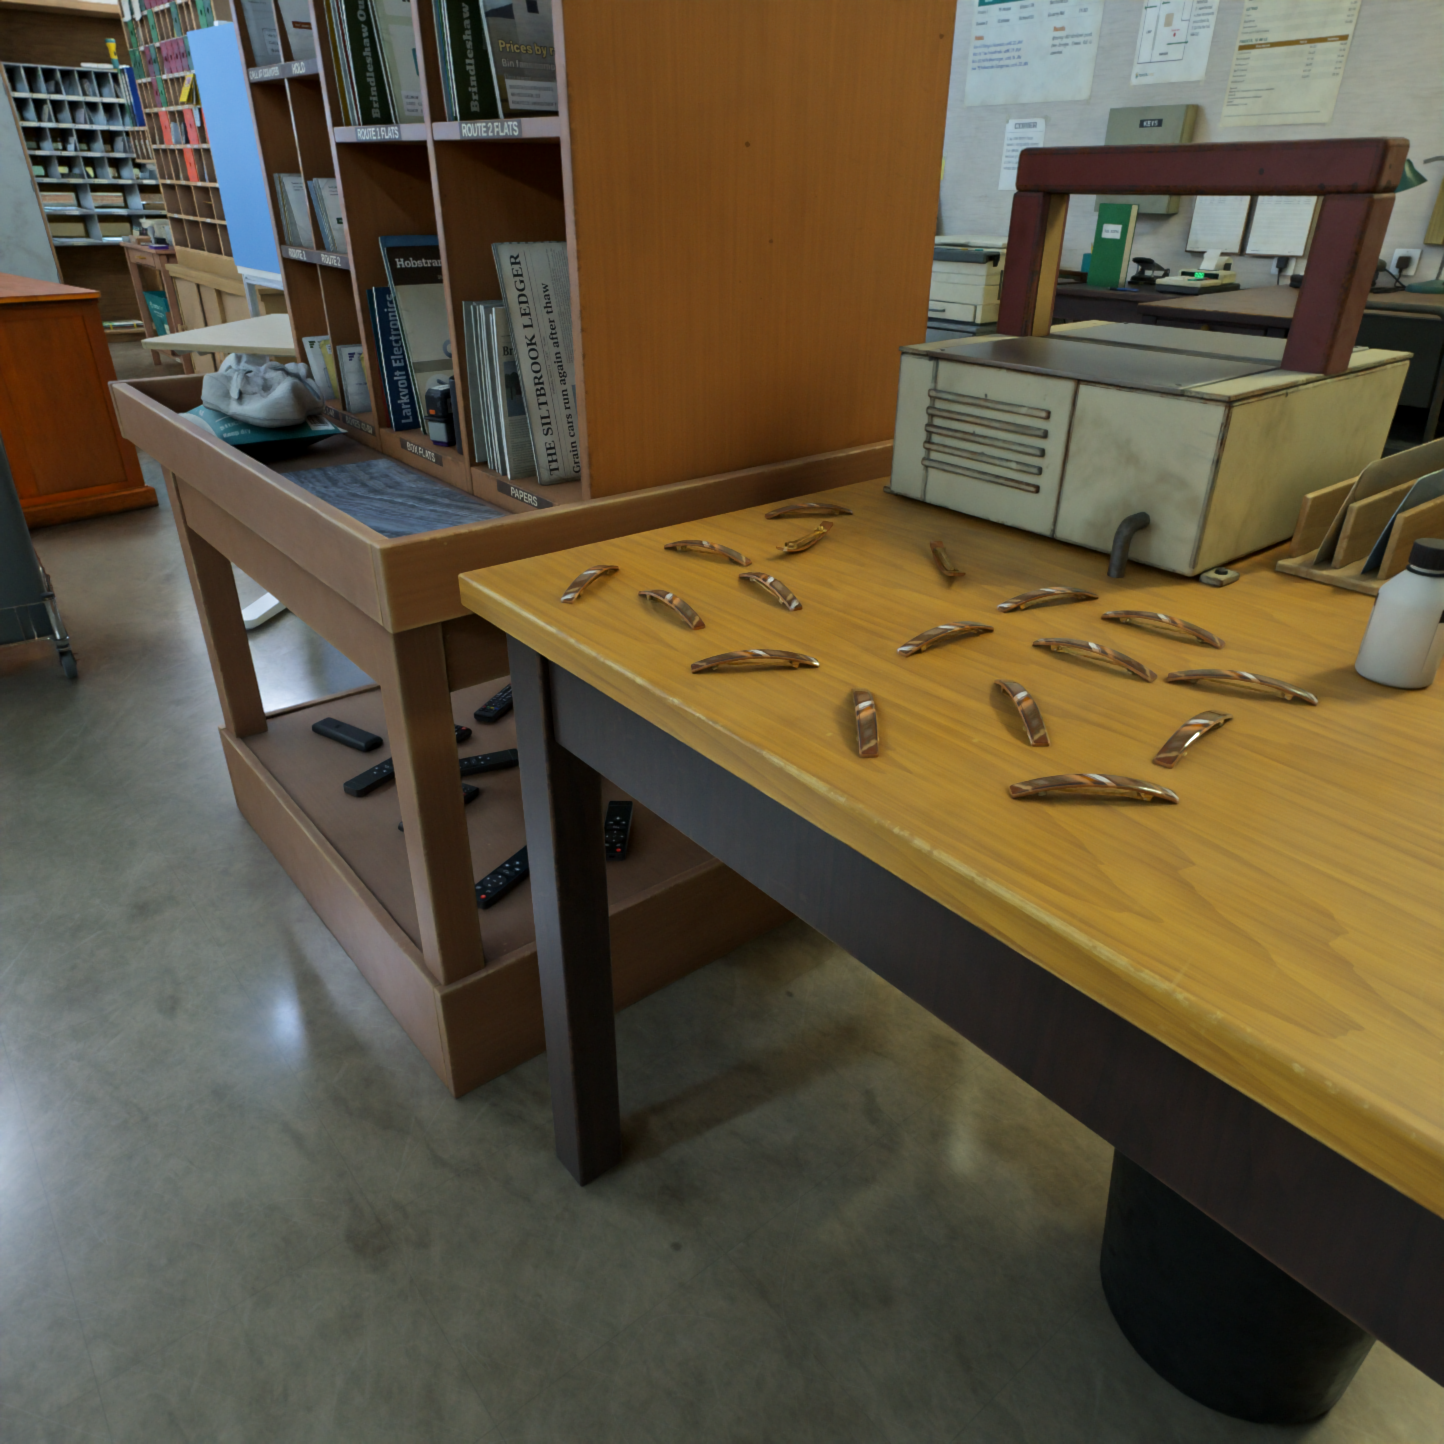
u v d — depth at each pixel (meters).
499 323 1.271
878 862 0.648
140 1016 1.624
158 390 1.831
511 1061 1.520
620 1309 1.210
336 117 1.436
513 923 1.533
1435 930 0.547
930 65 1.277
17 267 7.215
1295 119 3.954
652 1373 1.147
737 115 1.135
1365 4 3.705
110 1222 1.311
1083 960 0.542
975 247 4.669
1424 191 3.718
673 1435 1.093
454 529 1.083
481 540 1.097
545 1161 1.387
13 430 3.656
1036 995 0.631
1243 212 4.154
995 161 4.939
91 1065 1.536
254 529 1.360
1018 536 1.137
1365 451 1.145
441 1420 1.105
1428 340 2.768
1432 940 0.540
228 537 1.633
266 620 3.044
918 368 1.179
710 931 1.702
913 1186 1.356
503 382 1.303
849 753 0.709
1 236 7.108
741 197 1.175
